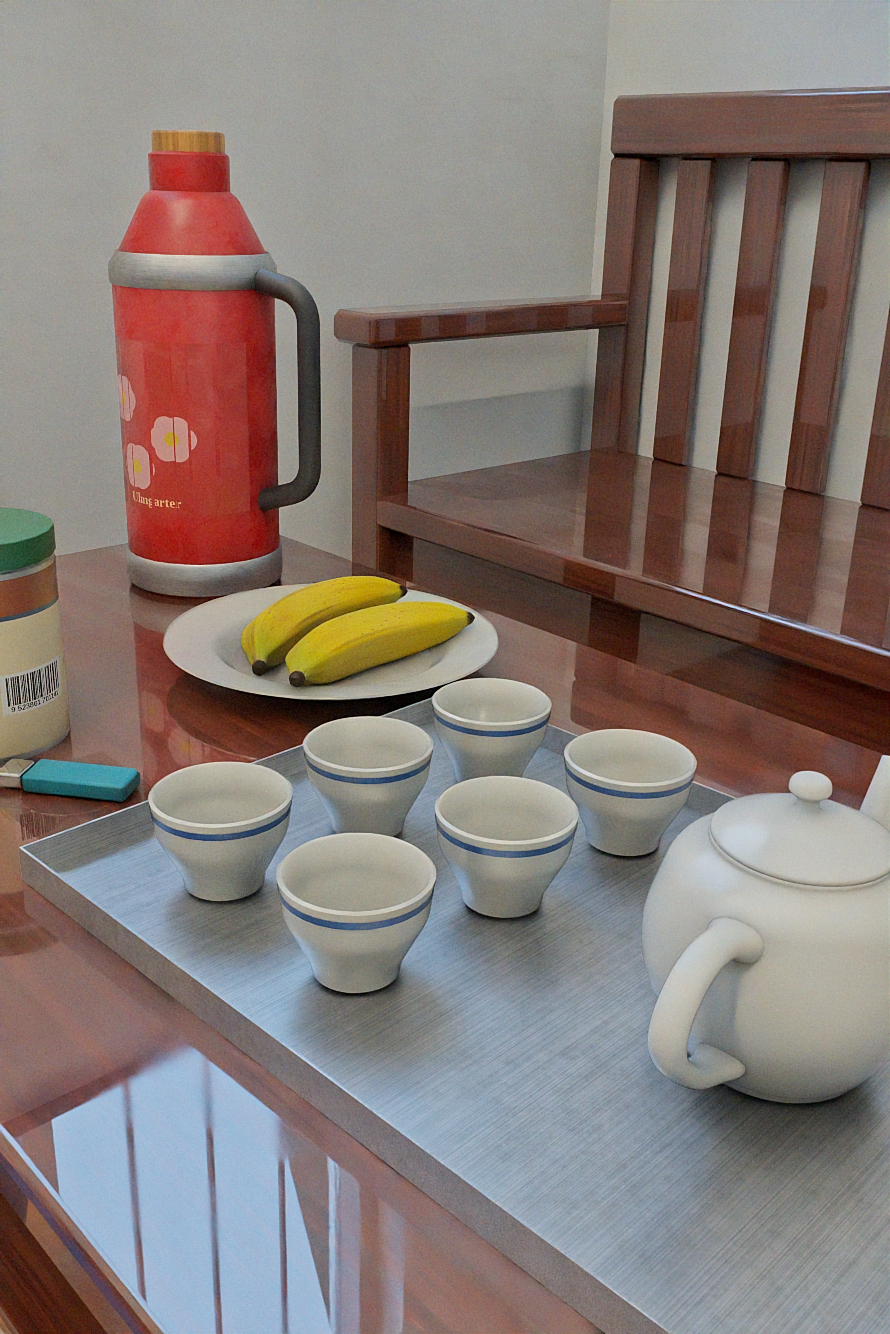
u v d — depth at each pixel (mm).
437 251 1496
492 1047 490
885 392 1374
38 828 647
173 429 948
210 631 878
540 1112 456
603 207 1648
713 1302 381
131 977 529
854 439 1456
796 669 1072
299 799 680
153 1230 403
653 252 1606
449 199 1486
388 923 493
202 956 542
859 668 995
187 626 880
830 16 1366
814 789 447
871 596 1105
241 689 769
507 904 568
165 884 595
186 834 553
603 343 1630
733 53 1461
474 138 1485
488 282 1565
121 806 672
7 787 689
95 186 1192
